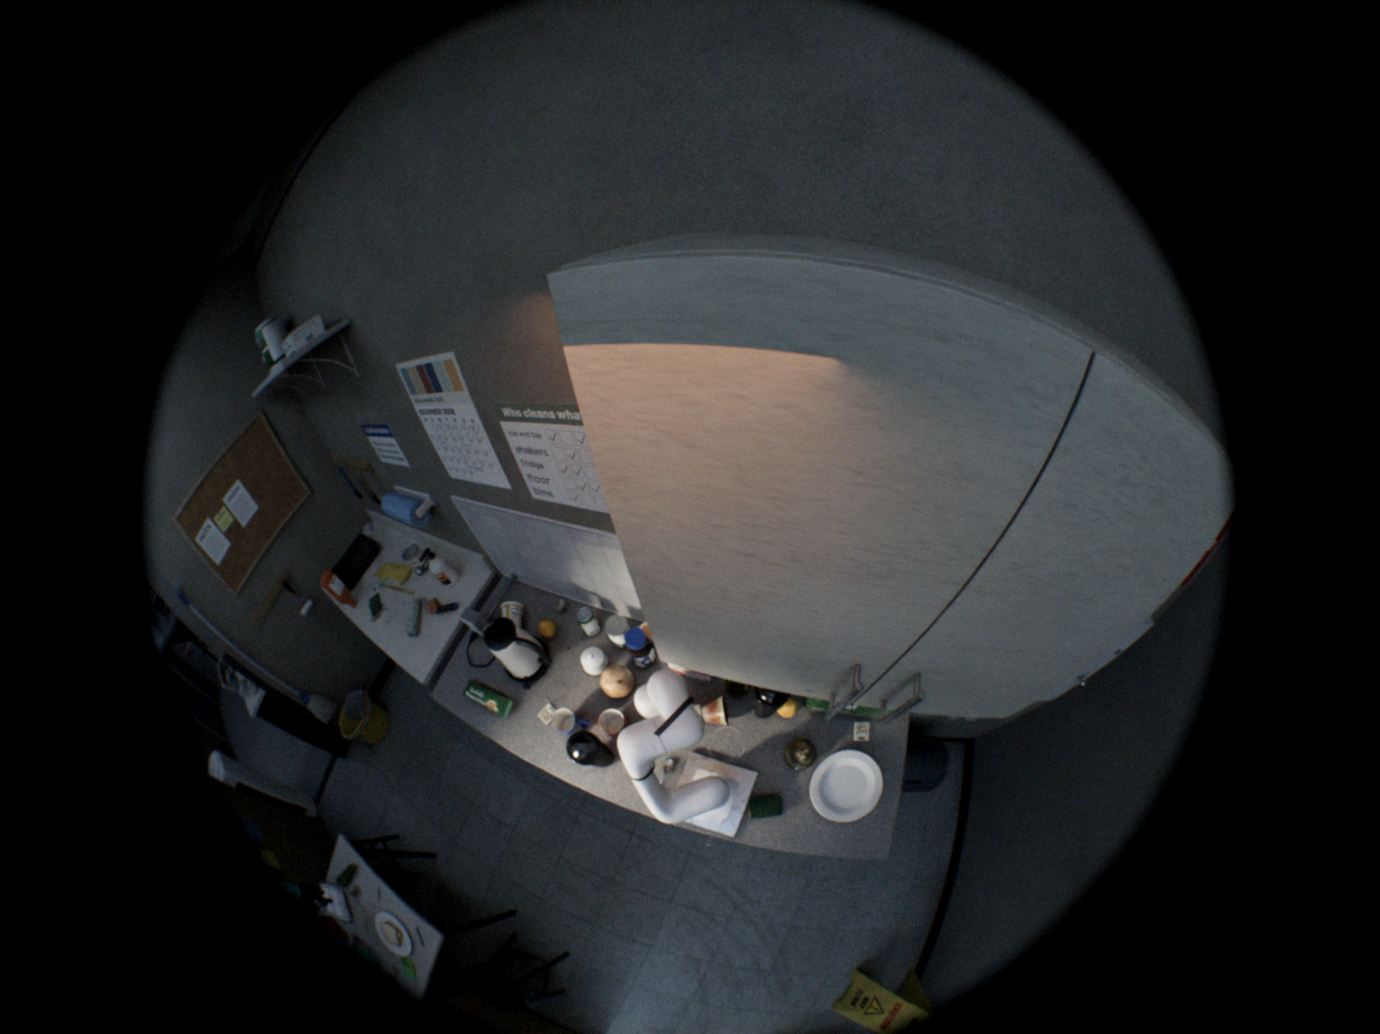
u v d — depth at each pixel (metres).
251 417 0.826
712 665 0.578
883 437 0.210
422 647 1.189
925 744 1.176
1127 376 0.093
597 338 0.224
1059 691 0.587
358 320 0.632
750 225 0.355
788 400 0.217
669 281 0.183
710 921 1.007
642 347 0.221
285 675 1.090
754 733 0.959
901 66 0.114
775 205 0.325
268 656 0.987
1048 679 0.330
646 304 0.198
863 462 0.229
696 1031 0.448
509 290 0.508
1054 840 0.446
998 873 0.607
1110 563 0.178
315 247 0.442
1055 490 0.174
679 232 0.386
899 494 0.236
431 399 0.778
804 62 0.157
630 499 0.336
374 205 0.370
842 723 0.942
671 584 0.424
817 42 0.126
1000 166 0.161
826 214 0.314
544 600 1.337
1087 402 0.123
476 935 0.799
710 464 0.276
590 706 1.046
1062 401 0.134
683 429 0.260
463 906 0.926
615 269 0.184
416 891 0.905
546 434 0.746
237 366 0.645
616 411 0.267
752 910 1.034
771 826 0.756
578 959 0.808
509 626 1.015
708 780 0.652
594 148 0.306
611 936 0.938
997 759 1.086
